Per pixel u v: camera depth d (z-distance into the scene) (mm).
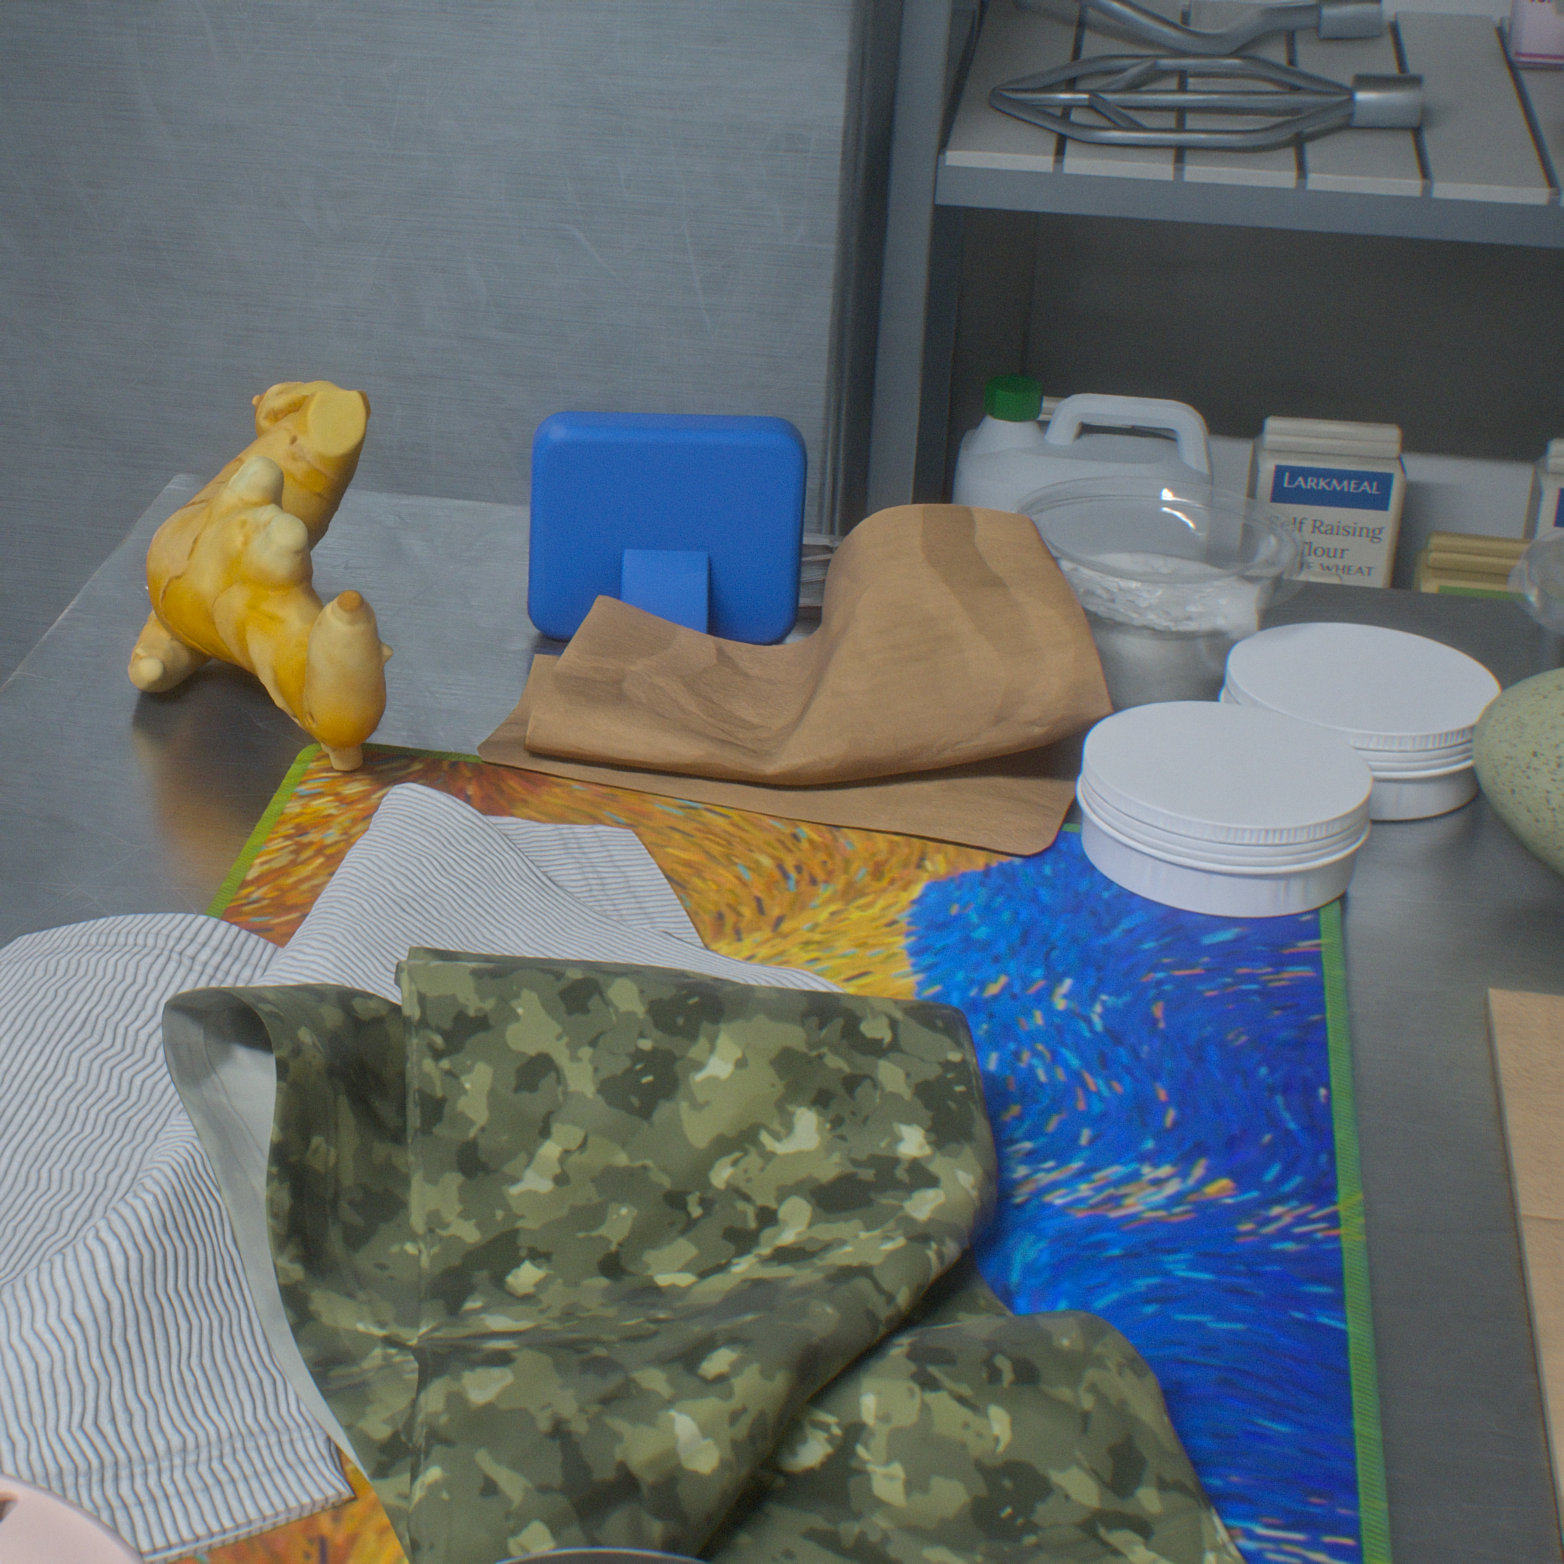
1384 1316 604
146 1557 534
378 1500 550
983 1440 549
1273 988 707
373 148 2080
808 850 766
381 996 665
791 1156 614
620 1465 521
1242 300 2666
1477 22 2494
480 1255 599
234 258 2135
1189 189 2130
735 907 740
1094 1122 658
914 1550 535
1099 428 2374
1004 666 777
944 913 738
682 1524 519
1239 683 802
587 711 795
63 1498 444
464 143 2064
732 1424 531
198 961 698
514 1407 527
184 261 2145
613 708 797
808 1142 617
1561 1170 641
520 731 822
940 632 786
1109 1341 561
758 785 793
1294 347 2670
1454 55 2397
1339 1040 687
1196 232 2653
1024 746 781
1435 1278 615
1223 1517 546
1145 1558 533
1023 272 2703
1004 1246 618
